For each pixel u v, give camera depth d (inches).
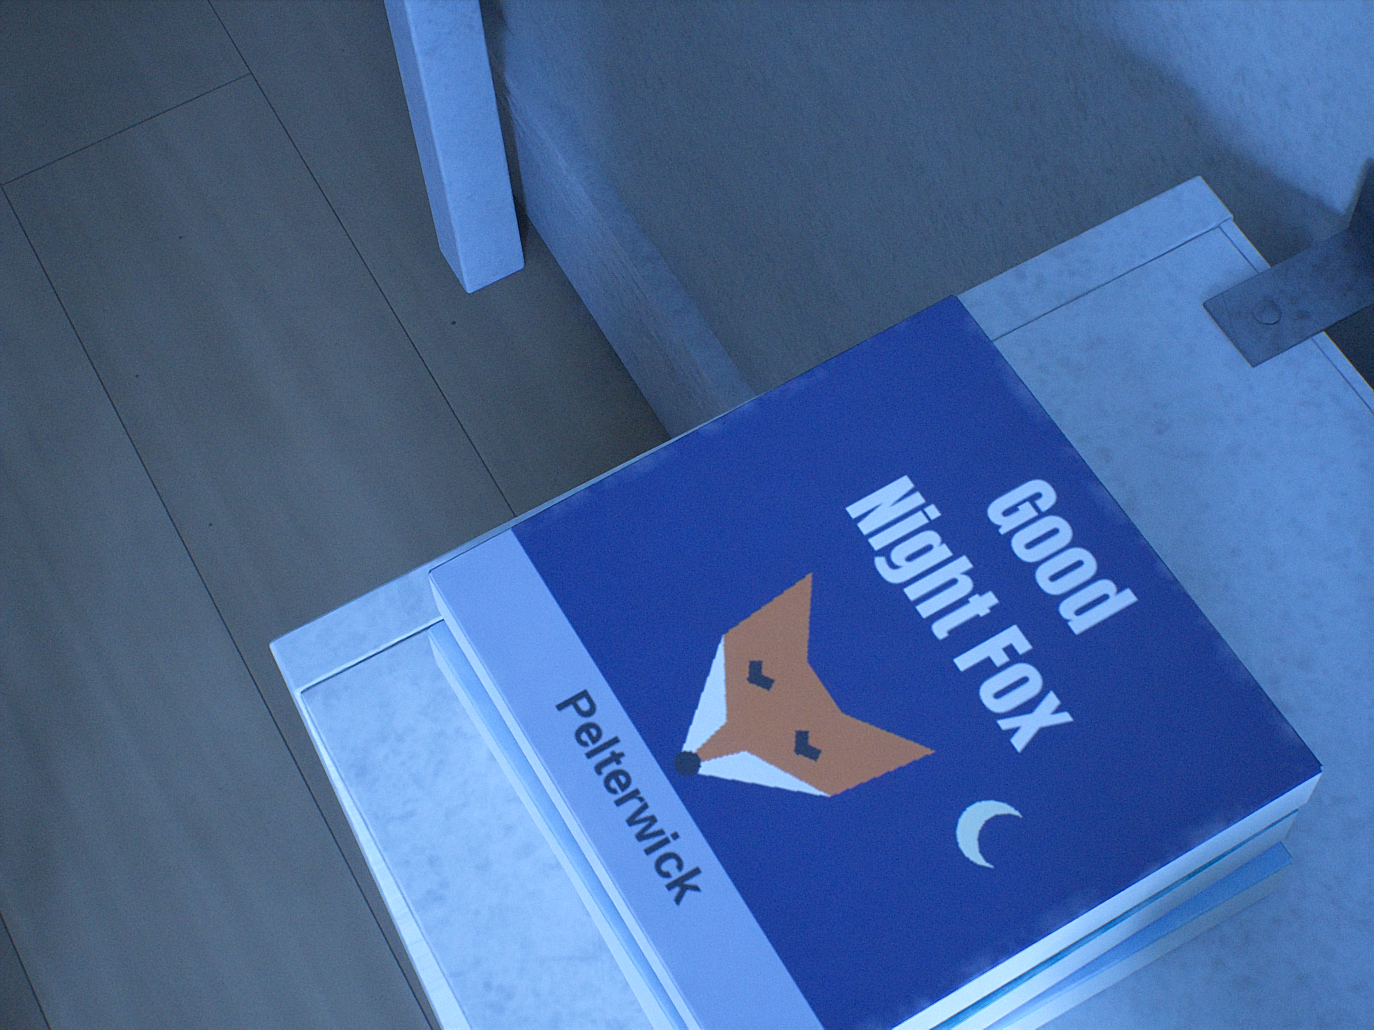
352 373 60.63
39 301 62.18
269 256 62.51
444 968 22.71
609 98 52.54
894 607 21.68
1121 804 20.67
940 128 35.88
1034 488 22.20
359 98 64.89
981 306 26.01
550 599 21.89
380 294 61.76
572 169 56.05
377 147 64.06
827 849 20.60
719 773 20.99
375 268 62.16
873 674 21.37
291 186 63.57
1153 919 21.68
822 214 42.81
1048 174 33.06
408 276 61.99
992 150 34.46
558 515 22.31
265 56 65.76
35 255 62.89
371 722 23.98
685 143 48.72
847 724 21.15
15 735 56.23
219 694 56.48
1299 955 22.36
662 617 21.75
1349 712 23.51
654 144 50.91
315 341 61.16
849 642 21.54
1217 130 28.09
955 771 20.89
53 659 57.14
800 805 20.81
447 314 61.36
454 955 22.76
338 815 54.86
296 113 64.75
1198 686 21.16
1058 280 26.12
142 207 63.48
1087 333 25.78
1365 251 26.01
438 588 22.03
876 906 20.33
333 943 53.38
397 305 61.57
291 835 54.68
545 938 22.80
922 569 21.85
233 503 58.97
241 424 60.06
